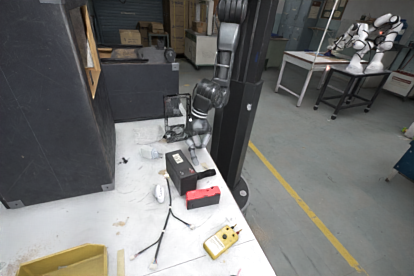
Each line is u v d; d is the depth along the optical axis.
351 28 2.854
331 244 1.458
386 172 2.185
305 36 6.260
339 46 3.188
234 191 1.475
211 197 0.675
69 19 0.447
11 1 0.379
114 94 1.027
